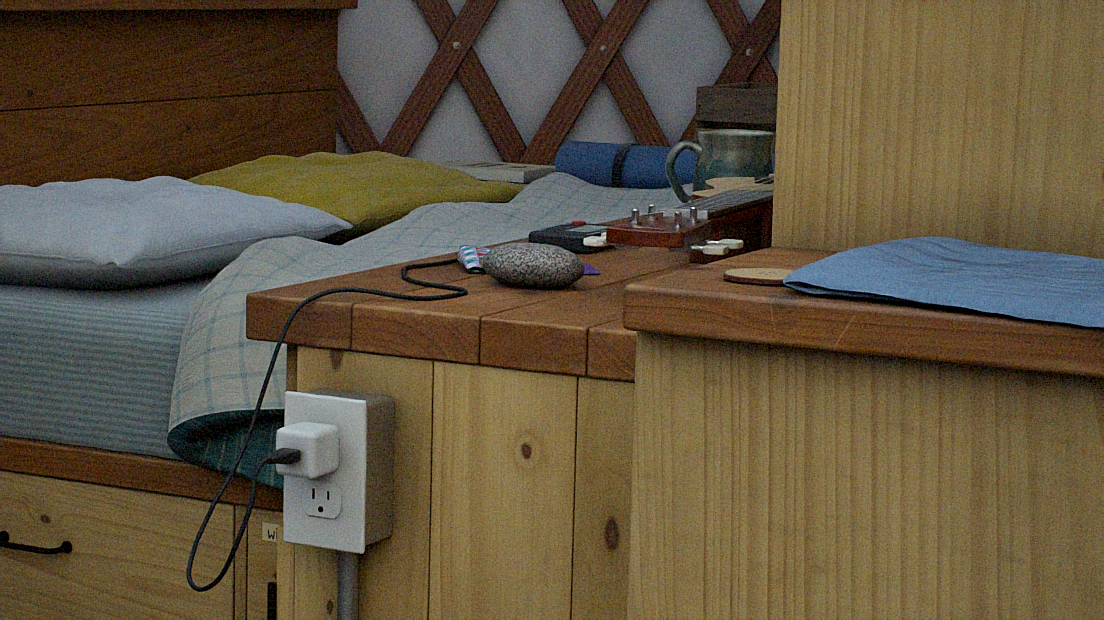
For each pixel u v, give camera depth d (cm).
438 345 171.6
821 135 158.4
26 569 328.6
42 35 373.8
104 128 390.5
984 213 154.0
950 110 154.2
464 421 171.8
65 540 324.9
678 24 481.5
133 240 328.0
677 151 236.5
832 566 137.4
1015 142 152.5
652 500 142.1
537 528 170.2
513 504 170.8
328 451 169.1
